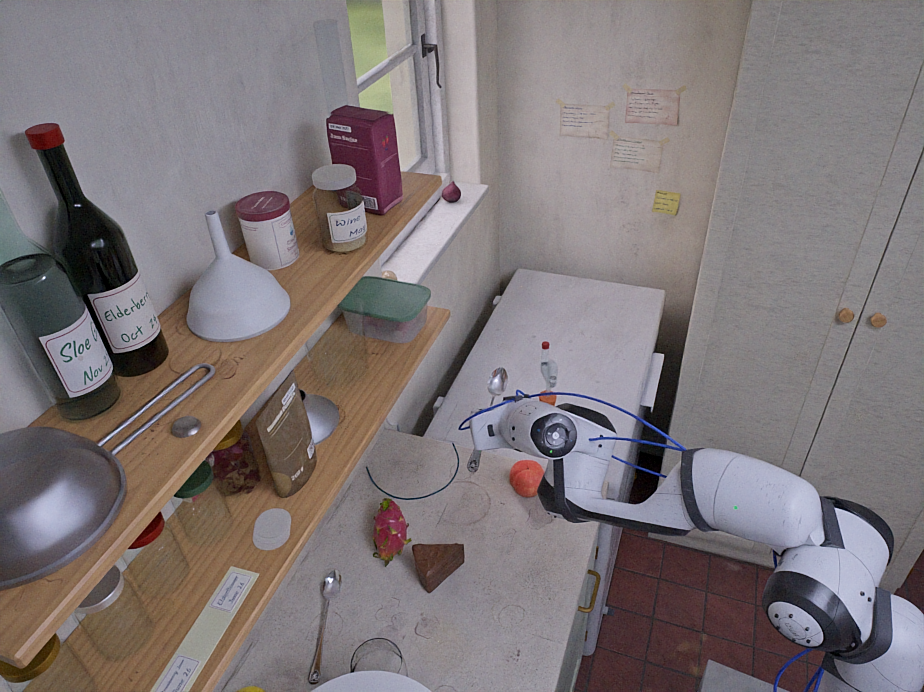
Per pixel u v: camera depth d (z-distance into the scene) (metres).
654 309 2.239
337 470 1.130
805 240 1.705
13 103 0.722
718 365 2.008
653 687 2.142
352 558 1.495
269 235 1.012
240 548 1.019
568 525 1.535
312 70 1.220
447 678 1.280
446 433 1.847
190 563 1.003
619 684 2.153
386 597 1.417
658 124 2.097
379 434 1.771
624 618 2.324
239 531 1.044
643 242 2.346
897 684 0.871
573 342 2.126
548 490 1.124
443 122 2.095
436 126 2.098
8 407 0.781
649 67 2.010
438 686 1.269
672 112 2.060
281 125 1.166
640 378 1.981
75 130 0.797
